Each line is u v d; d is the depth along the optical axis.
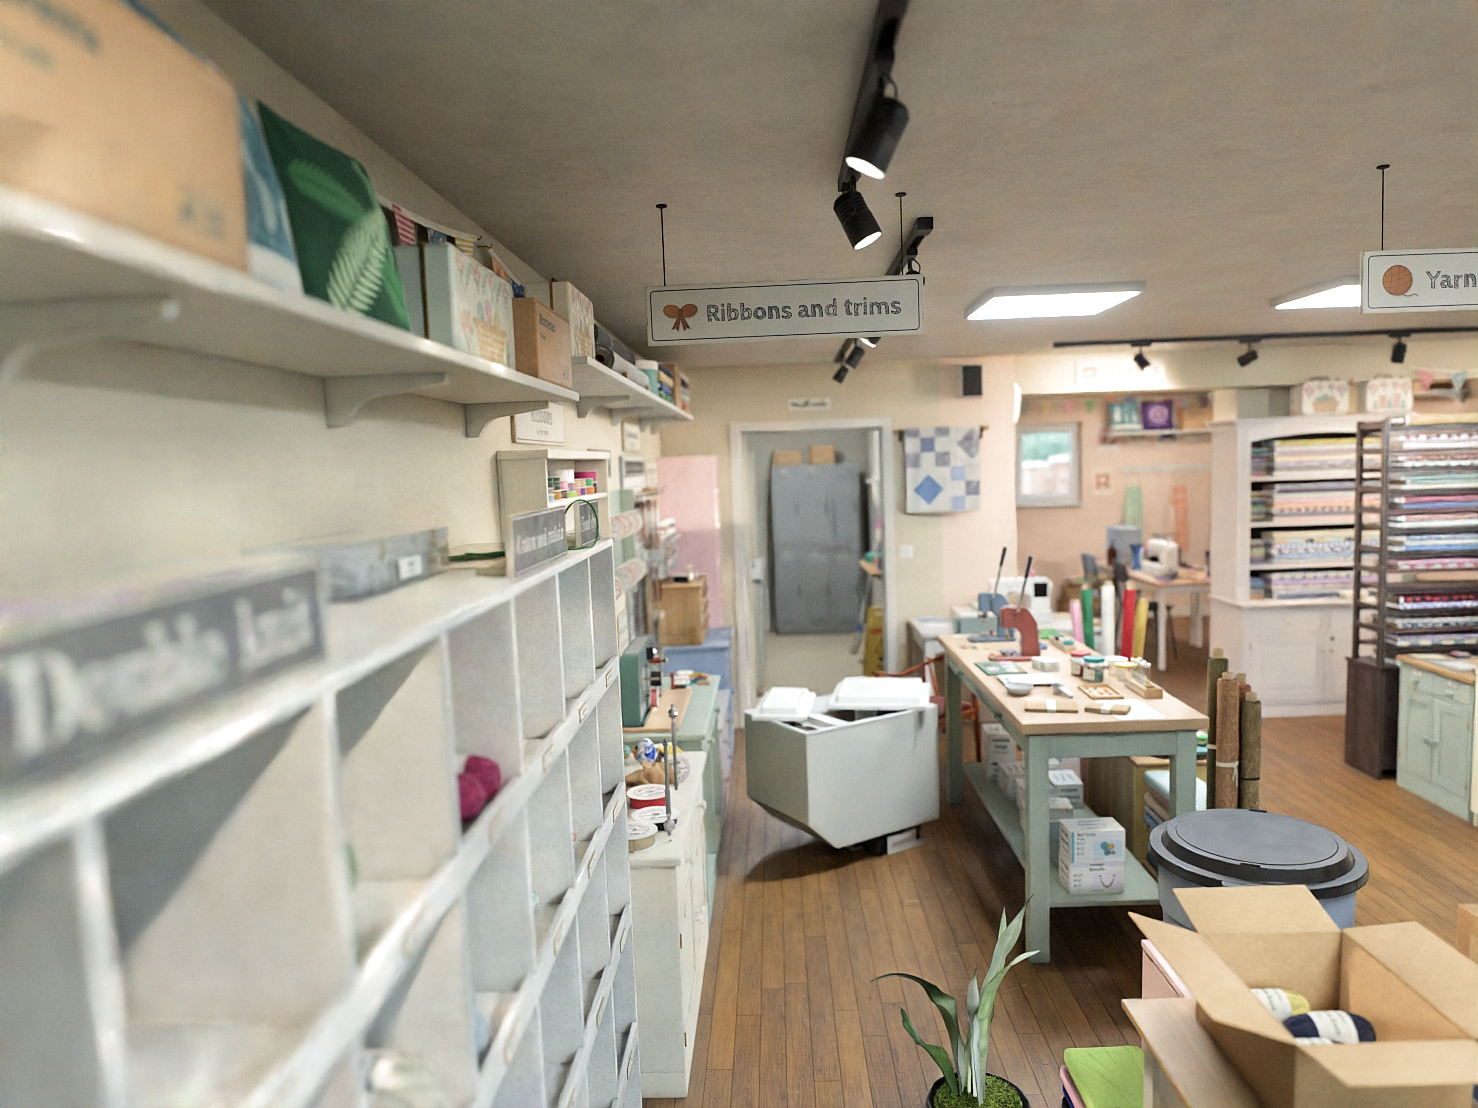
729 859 4.675
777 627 10.628
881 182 2.376
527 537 1.686
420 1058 1.224
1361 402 6.650
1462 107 1.954
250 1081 0.804
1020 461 10.843
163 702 0.671
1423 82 1.811
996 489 6.776
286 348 1.297
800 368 6.750
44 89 0.681
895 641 6.889
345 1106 0.898
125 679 0.632
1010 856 4.576
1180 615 10.866
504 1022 1.400
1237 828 2.890
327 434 1.698
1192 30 1.558
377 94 1.698
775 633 10.805
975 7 1.455
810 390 6.761
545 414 3.294
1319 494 6.699
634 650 4.079
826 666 8.973
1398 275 2.381
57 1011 0.562
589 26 1.471
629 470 5.136
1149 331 5.613
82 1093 0.566
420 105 1.759
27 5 0.666
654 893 2.852
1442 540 5.243
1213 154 2.233
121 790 0.588
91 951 0.558
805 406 6.765
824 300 2.510
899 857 4.619
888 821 4.638
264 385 1.489
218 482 1.356
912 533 6.828
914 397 6.738
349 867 0.966
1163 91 1.825
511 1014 1.420
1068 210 2.717
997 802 4.664
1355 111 1.964
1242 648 6.691
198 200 0.869
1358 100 1.901
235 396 1.406
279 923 0.883
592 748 2.141
